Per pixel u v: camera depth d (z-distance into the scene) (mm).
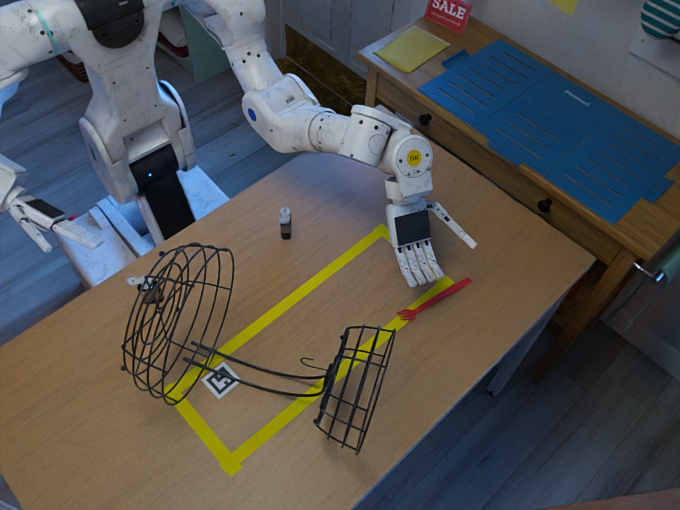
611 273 1455
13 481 1011
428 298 1252
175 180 1493
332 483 1028
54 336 1173
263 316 1215
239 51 1209
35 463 1030
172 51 2754
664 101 1525
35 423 1071
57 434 1061
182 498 1005
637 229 1345
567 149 1483
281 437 1072
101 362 1145
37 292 2141
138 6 1066
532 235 1358
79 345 1164
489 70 1656
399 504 1758
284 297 1242
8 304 2108
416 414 1104
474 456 1847
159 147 1391
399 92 1697
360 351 1103
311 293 1250
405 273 1146
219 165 2531
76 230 1145
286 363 1156
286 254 1306
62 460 1035
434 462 1833
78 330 1183
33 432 1061
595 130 1527
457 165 1479
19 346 1158
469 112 1551
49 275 2184
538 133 1513
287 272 1279
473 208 1400
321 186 1425
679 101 1495
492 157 1555
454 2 1713
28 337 1170
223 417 1090
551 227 1374
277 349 1173
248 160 2553
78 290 2151
